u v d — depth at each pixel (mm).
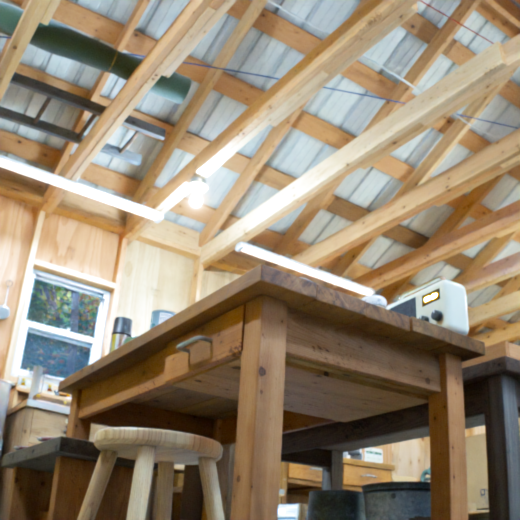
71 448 1409
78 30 3769
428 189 3854
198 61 4035
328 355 1338
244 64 4153
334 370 1375
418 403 1560
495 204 5451
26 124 3598
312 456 2592
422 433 2277
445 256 4481
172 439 1183
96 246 4480
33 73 3850
